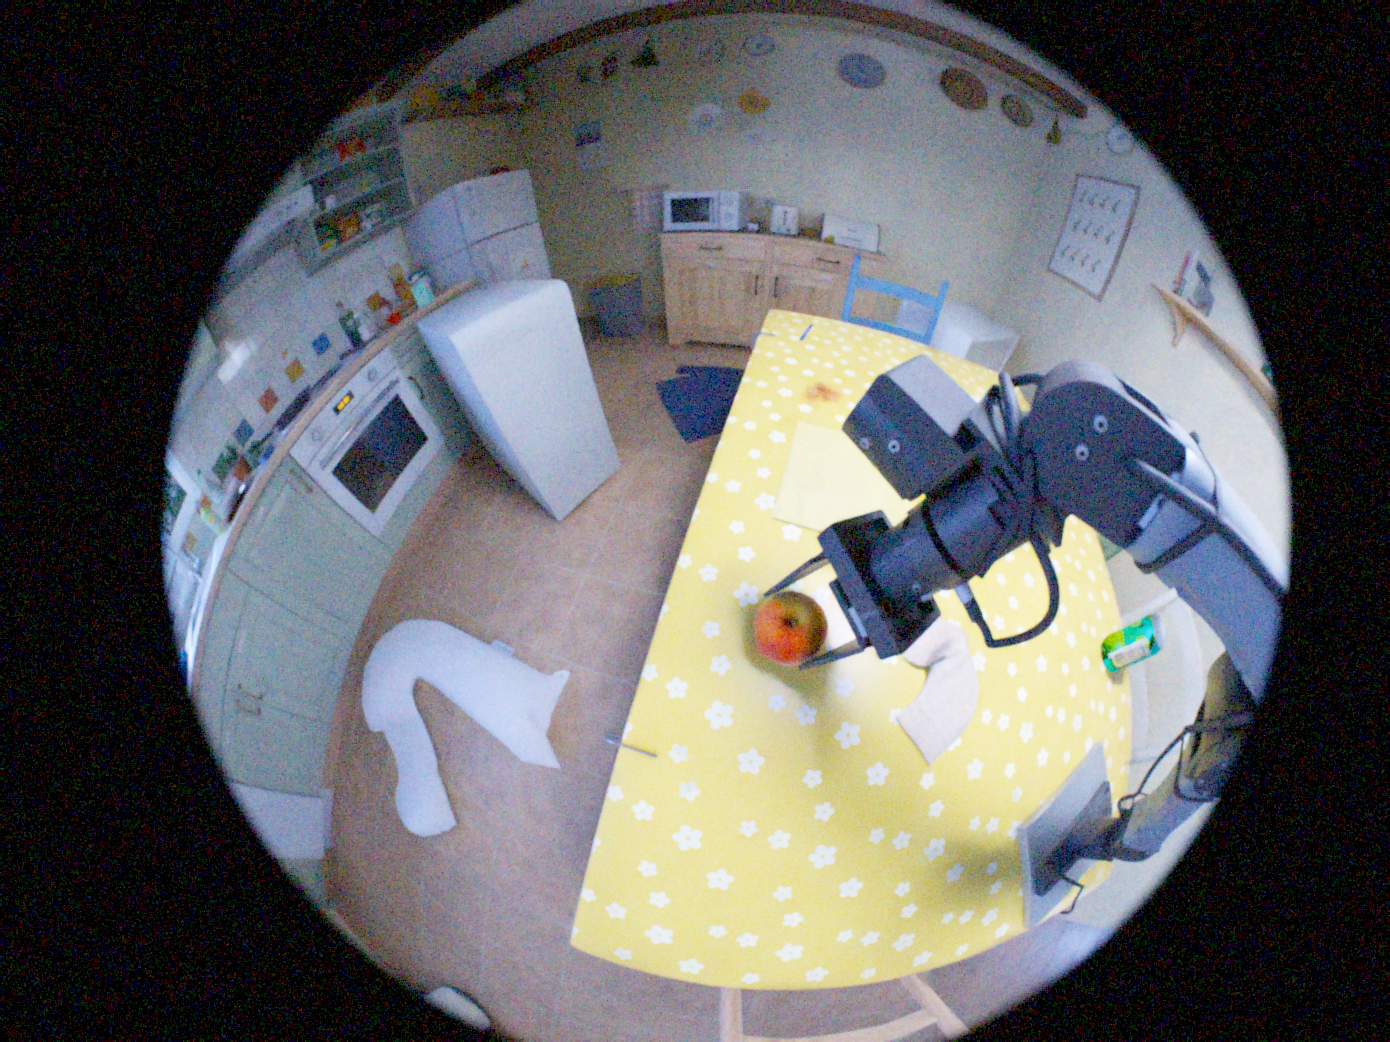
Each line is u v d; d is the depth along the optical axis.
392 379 0.797
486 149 0.773
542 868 0.534
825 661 0.228
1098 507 0.076
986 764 0.219
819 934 0.131
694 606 0.333
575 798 0.706
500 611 1.041
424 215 0.652
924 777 0.224
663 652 0.304
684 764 0.244
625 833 0.200
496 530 1.243
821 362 0.623
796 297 1.669
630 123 0.976
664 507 1.324
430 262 0.903
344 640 0.694
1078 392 0.067
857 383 0.583
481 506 1.317
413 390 0.950
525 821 0.628
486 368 0.657
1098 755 0.166
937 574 0.159
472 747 0.740
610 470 1.347
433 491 1.212
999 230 1.044
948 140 0.689
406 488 1.014
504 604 1.058
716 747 0.254
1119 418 0.055
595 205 1.537
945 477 0.135
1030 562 0.360
